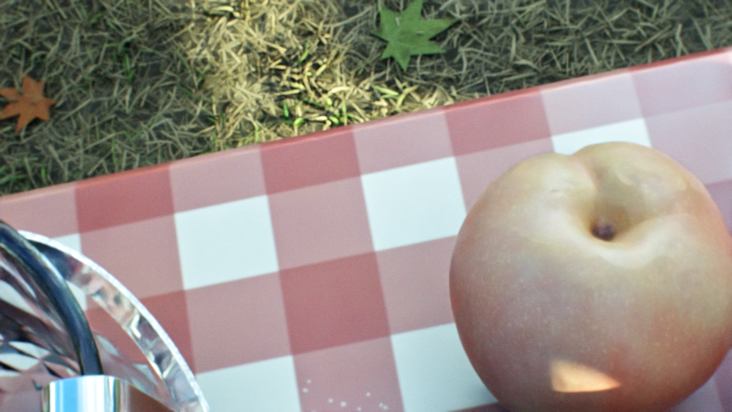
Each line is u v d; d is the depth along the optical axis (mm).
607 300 399
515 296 406
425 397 474
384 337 483
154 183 514
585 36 1539
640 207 416
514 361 412
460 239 431
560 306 401
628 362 405
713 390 465
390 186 503
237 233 503
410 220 498
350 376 480
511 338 409
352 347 483
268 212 505
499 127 507
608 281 399
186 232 505
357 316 487
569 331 402
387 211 500
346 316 488
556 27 1543
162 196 512
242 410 480
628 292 400
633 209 417
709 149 496
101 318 497
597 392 409
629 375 407
